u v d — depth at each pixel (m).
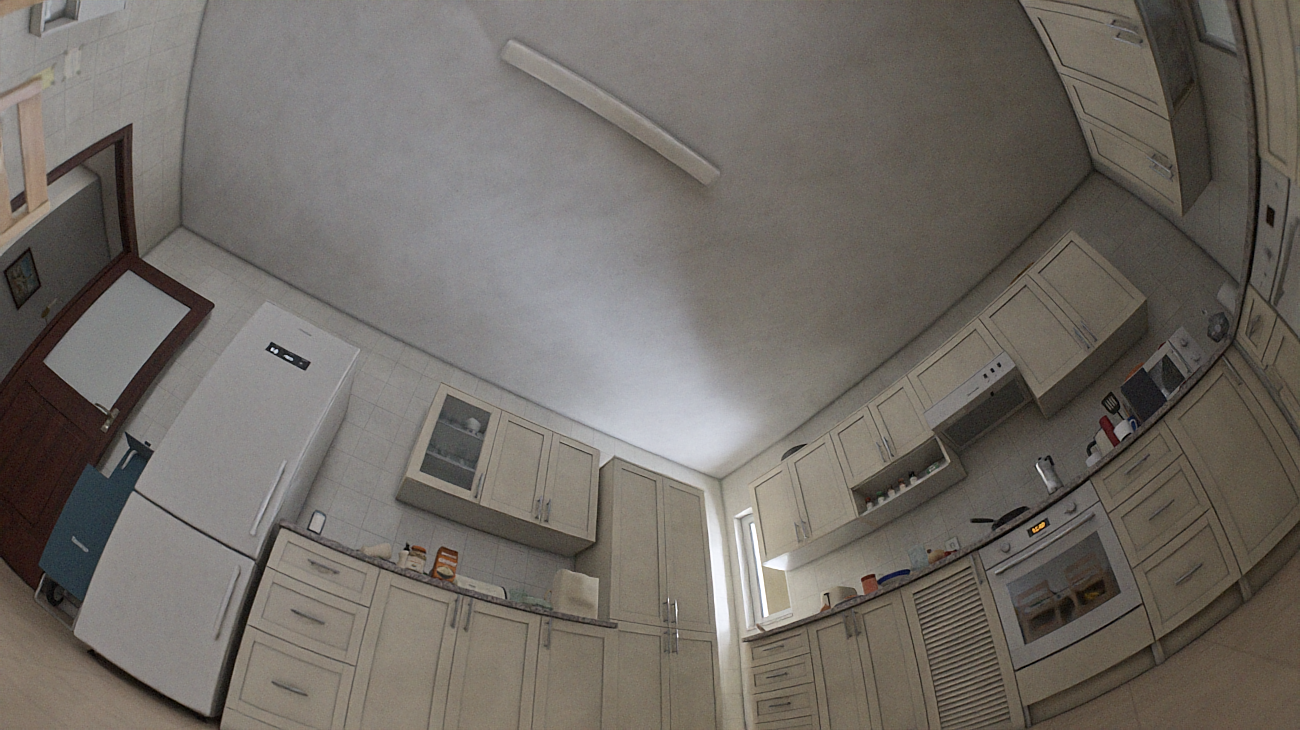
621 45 1.684
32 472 0.706
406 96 1.794
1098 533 0.984
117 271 1.494
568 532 2.435
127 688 0.483
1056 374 1.570
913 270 2.465
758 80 1.774
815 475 2.795
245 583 1.057
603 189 2.205
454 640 1.477
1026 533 1.279
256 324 1.646
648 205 2.267
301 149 1.910
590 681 1.677
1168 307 1.162
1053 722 0.712
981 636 1.235
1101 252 1.634
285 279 2.524
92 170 1.557
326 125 1.838
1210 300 0.893
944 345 2.288
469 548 2.337
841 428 2.768
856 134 1.913
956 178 1.998
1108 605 0.812
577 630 1.815
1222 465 0.550
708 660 2.235
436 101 1.831
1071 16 0.728
